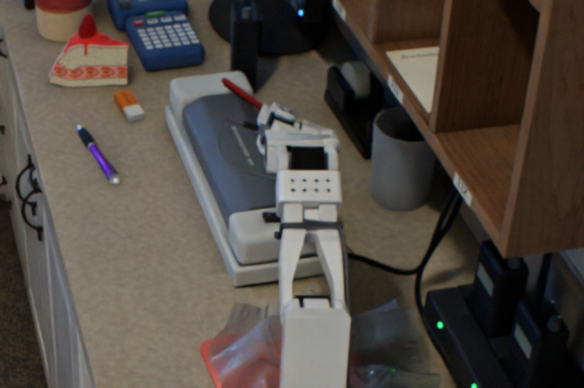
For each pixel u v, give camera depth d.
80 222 1.570
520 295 1.294
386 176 1.538
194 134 1.601
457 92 1.016
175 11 1.881
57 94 1.785
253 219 1.445
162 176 1.633
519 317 1.242
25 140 2.213
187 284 1.477
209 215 1.532
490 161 1.009
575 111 0.858
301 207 1.102
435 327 1.369
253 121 1.601
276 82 1.788
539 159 0.881
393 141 1.499
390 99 1.729
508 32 0.985
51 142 1.699
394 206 1.560
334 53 1.843
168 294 1.466
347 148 1.665
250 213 1.454
